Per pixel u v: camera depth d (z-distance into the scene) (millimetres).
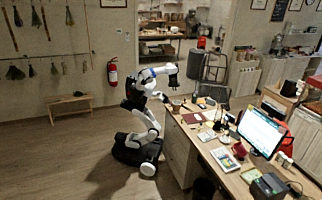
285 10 4199
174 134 2158
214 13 9081
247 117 1576
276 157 1552
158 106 3895
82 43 3007
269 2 3949
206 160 1541
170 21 8591
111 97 3648
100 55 3200
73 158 2627
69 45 2950
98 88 3465
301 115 2435
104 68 3331
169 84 1917
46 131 3073
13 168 2424
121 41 3218
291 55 4423
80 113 3553
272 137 1372
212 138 1744
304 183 1377
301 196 1285
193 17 8765
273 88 2812
